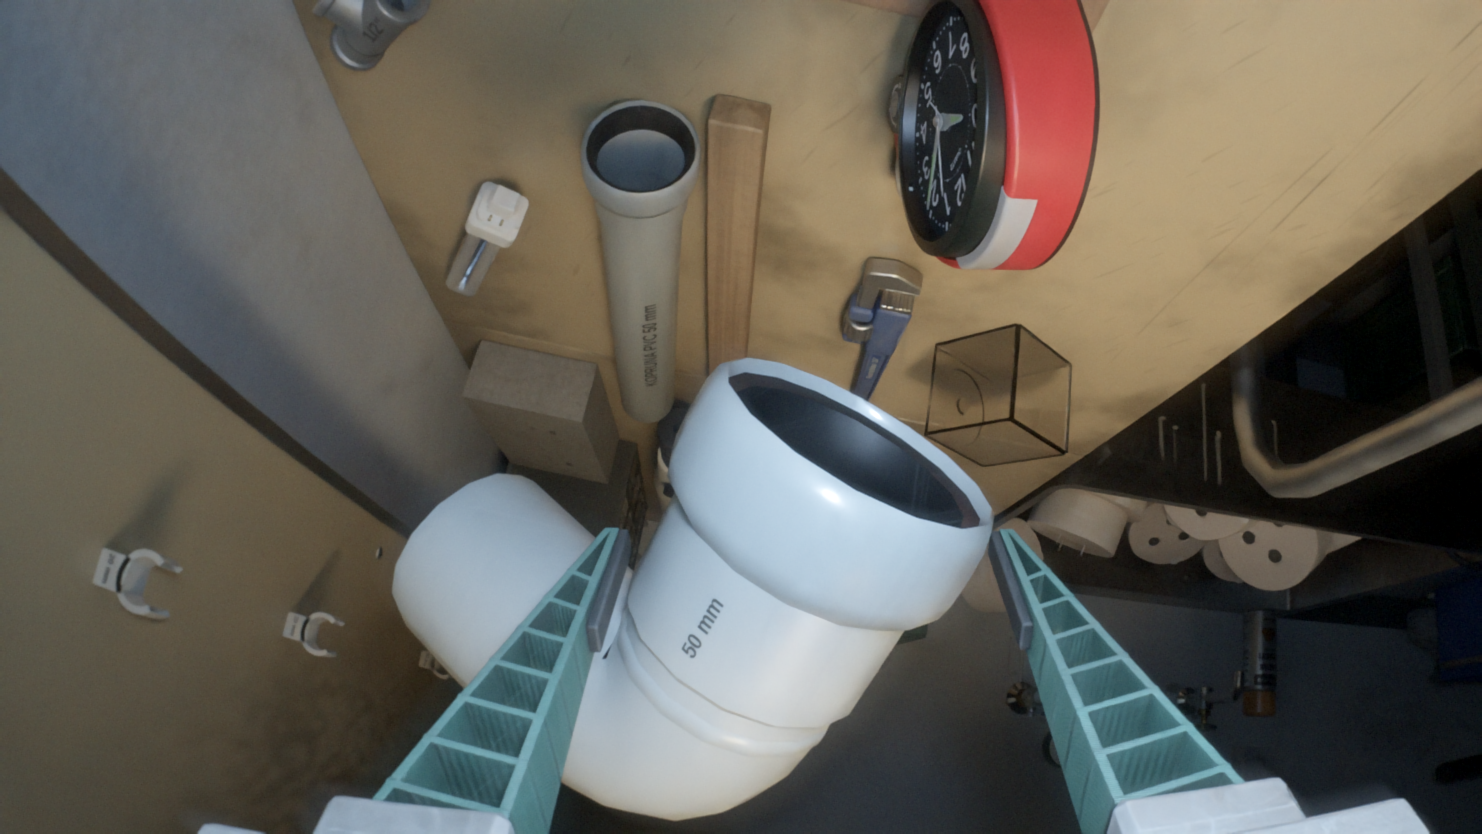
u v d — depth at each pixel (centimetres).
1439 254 146.3
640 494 114.7
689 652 14.7
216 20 31.3
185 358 29.4
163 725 29.3
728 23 38.1
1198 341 62.0
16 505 19.7
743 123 42.2
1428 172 41.8
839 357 70.9
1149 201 47.6
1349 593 141.3
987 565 128.1
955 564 15.0
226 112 34.3
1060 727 13.0
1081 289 57.2
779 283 60.5
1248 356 67.9
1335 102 38.4
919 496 18.6
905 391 75.9
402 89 43.3
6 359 18.7
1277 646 162.4
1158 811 10.0
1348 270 153.7
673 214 45.5
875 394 77.2
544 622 13.6
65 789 21.8
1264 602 155.6
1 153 20.0
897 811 130.6
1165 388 69.9
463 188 52.4
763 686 14.8
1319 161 42.5
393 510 68.9
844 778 130.4
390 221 57.9
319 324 49.8
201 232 34.5
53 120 22.4
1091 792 11.4
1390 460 49.8
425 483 76.6
